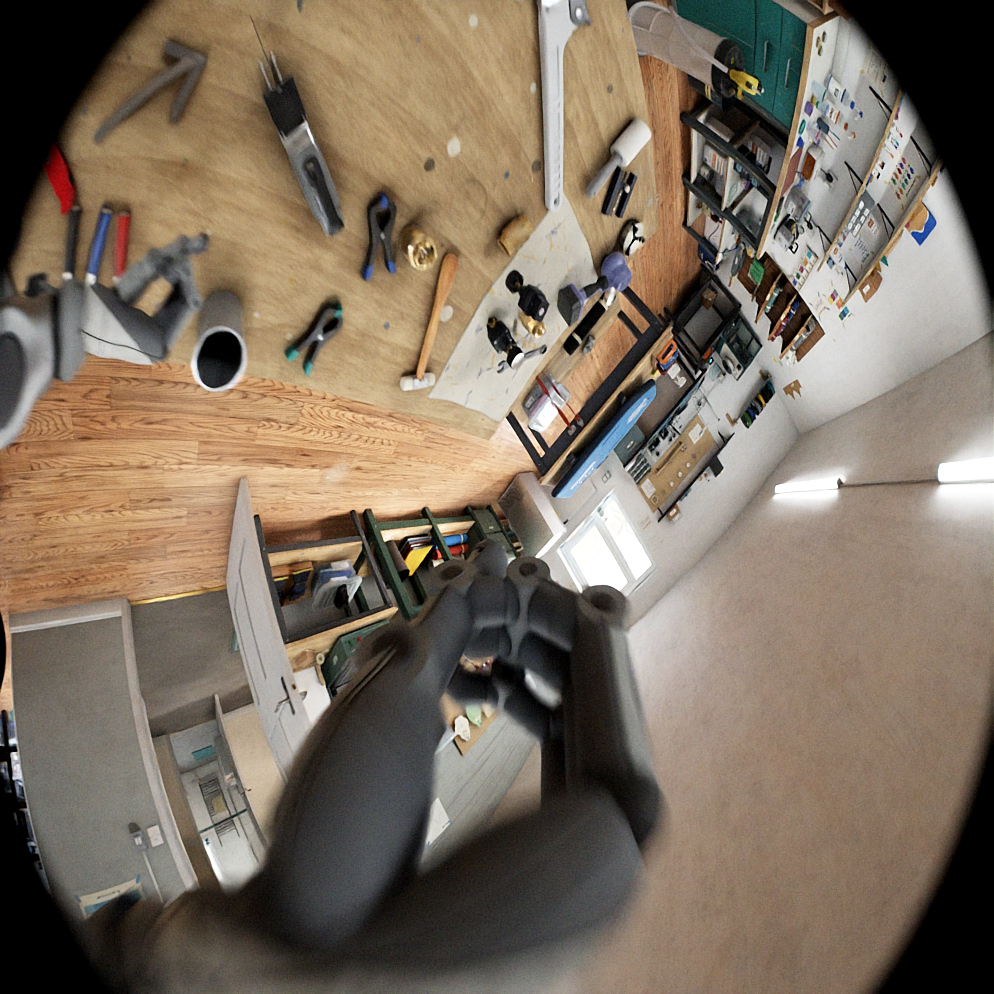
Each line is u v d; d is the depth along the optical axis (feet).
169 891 1.425
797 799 1.641
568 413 12.845
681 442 12.780
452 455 9.311
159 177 0.330
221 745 10.835
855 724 1.391
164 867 1.615
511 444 11.438
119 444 2.065
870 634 1.759
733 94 1.636
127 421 2.062
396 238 1.376
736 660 4.864
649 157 1.709
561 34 0.739
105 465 1.932
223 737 8.898
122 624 2.916
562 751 0.312
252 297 1.041
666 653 8.392
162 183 0.358
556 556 16.352
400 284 1.610
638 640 11.730
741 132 3.038
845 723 1.556
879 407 3.386
